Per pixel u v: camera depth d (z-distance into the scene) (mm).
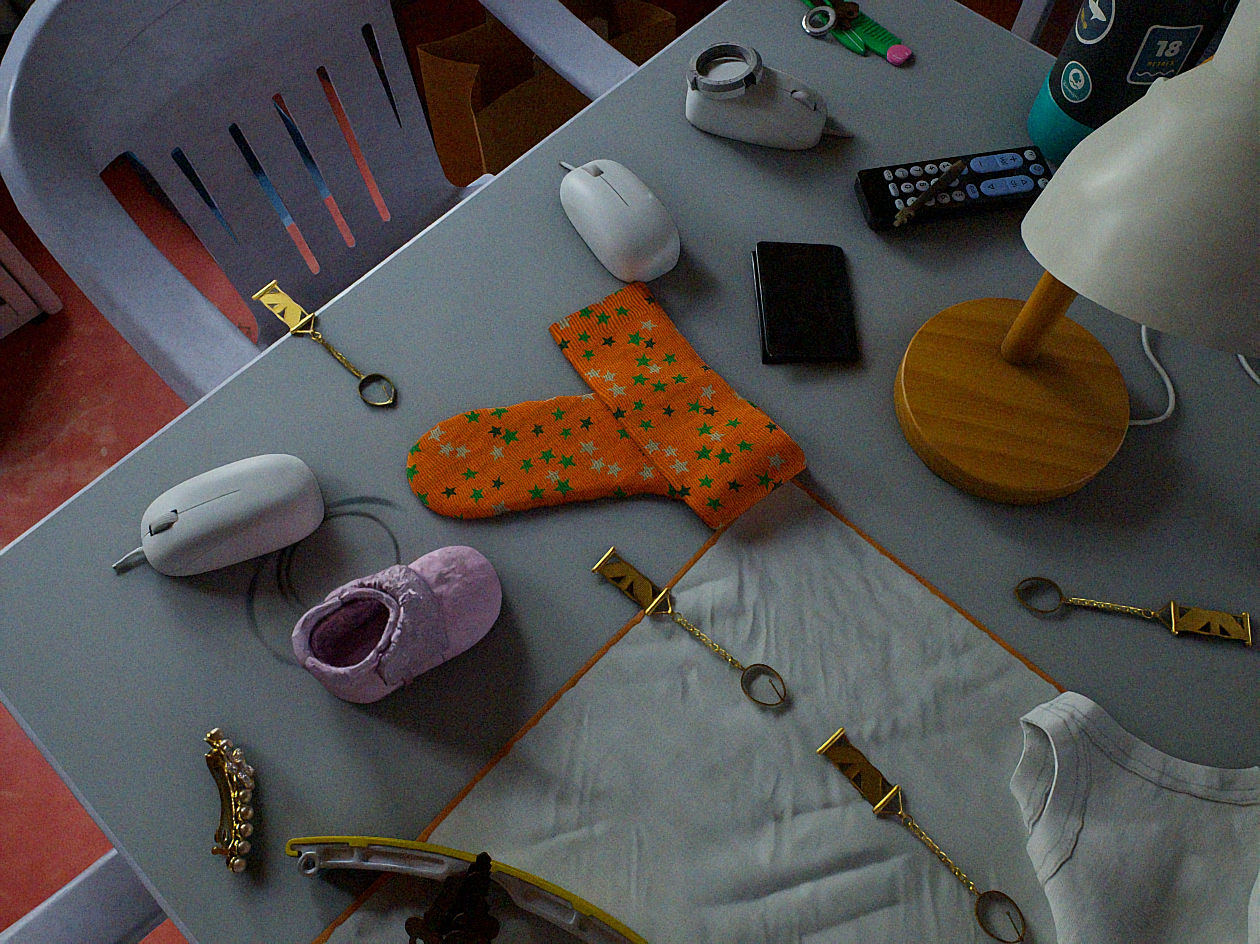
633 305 720
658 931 541
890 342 714
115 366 1559
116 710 597
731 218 766
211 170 956
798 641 614
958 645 613
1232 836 558
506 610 625
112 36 844
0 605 627
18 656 612
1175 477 666
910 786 575
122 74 858
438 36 1890
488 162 1283
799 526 649
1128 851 549
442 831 565
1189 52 680
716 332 719
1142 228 362
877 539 646
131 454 675
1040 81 831
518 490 654
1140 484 663
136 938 609
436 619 573
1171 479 665
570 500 655
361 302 731
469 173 1425
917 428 656
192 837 564
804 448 676
